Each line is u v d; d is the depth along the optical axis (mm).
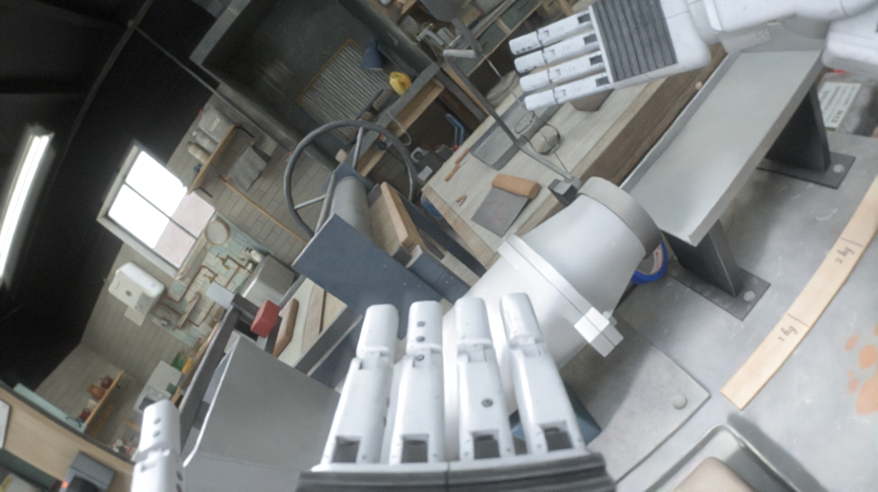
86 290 2670
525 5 2023
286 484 289
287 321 857
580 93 301
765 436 261
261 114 1905
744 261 382
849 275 265
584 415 387
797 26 161
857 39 119
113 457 528
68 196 2353
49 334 2586
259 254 2869
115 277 2488
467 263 1208
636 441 356
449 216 882
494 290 325
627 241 299
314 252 540
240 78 2271
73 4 1533
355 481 74
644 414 369
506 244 341
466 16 2563
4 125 1590
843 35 124
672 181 357
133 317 2870
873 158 287
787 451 237
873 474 169
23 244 2358
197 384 337
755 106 309
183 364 2809
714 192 304
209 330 3054
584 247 300
